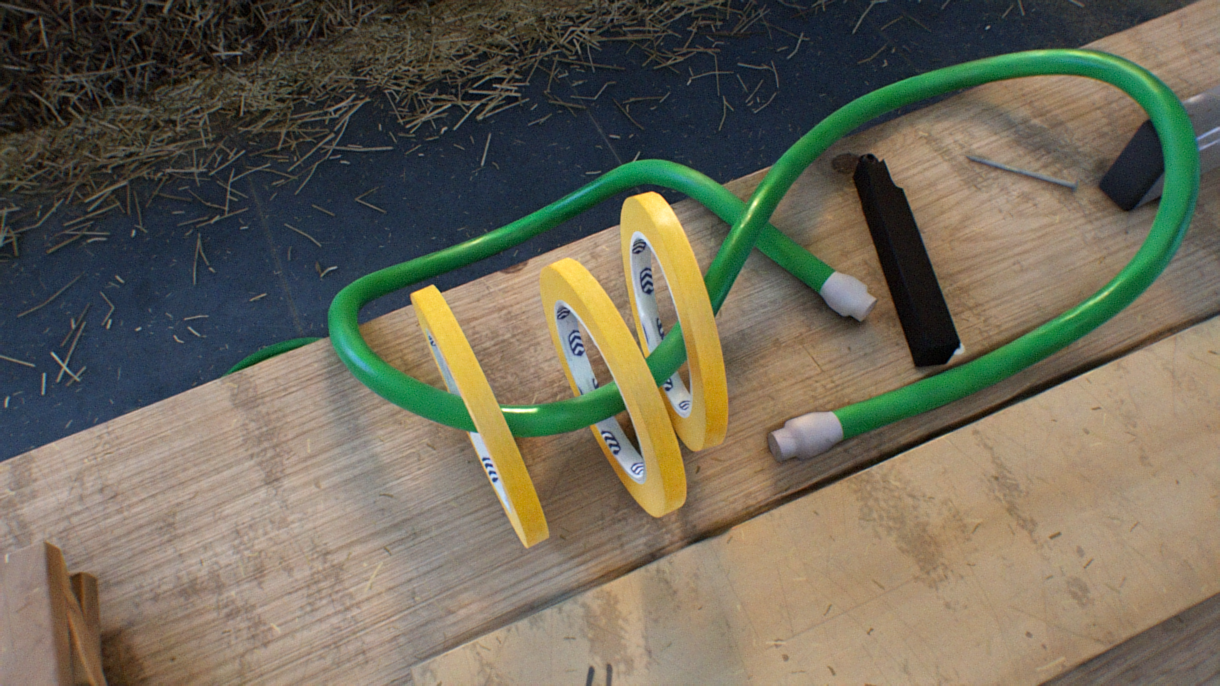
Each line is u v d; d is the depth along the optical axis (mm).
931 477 367
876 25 1680
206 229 1446
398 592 363
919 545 352
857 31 1672
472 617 357
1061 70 468
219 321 1351
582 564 368
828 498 363
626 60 1641
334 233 1438
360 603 361
